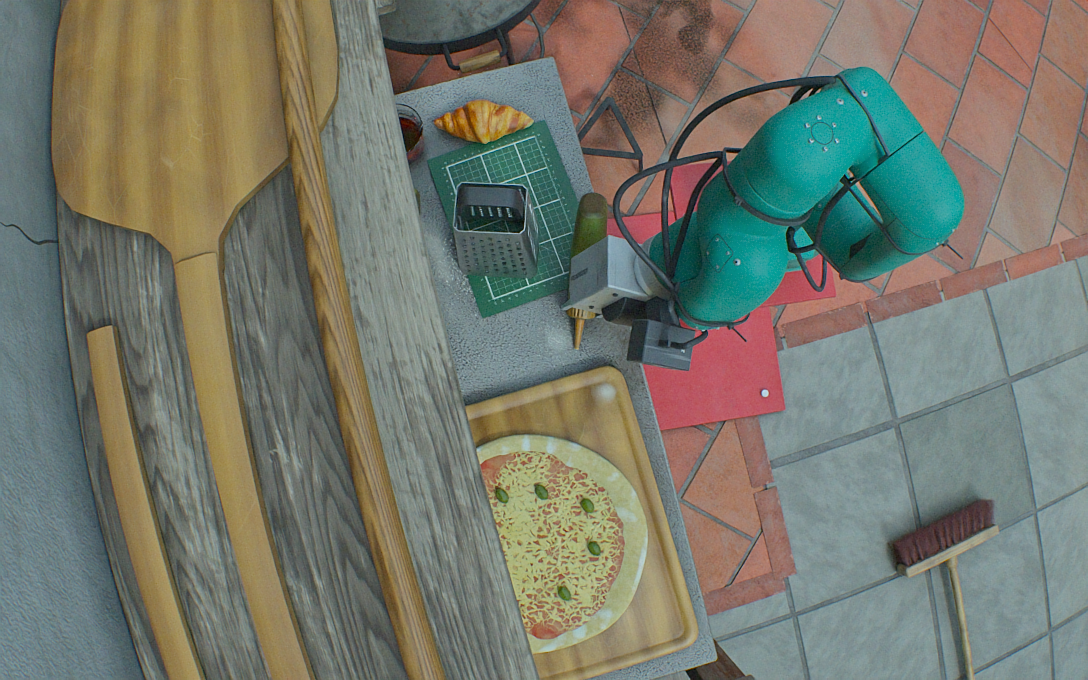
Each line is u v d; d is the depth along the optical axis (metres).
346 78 0.562
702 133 1.989
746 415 1.867
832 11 2.058
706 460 1.862
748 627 1.801
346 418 0.483
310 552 0.509
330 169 0.550
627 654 0.955
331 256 0.505
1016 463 1.862
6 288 0.456
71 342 0.529
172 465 0.516
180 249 0.525
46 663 0.379
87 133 0.542
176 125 0.543
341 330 0.494
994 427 1.877
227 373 0.507
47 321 0.508
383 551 0.469
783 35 2.040
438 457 0.520
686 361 0.846
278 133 0.543
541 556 0.958
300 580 0.505
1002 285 1.938
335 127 0.555
